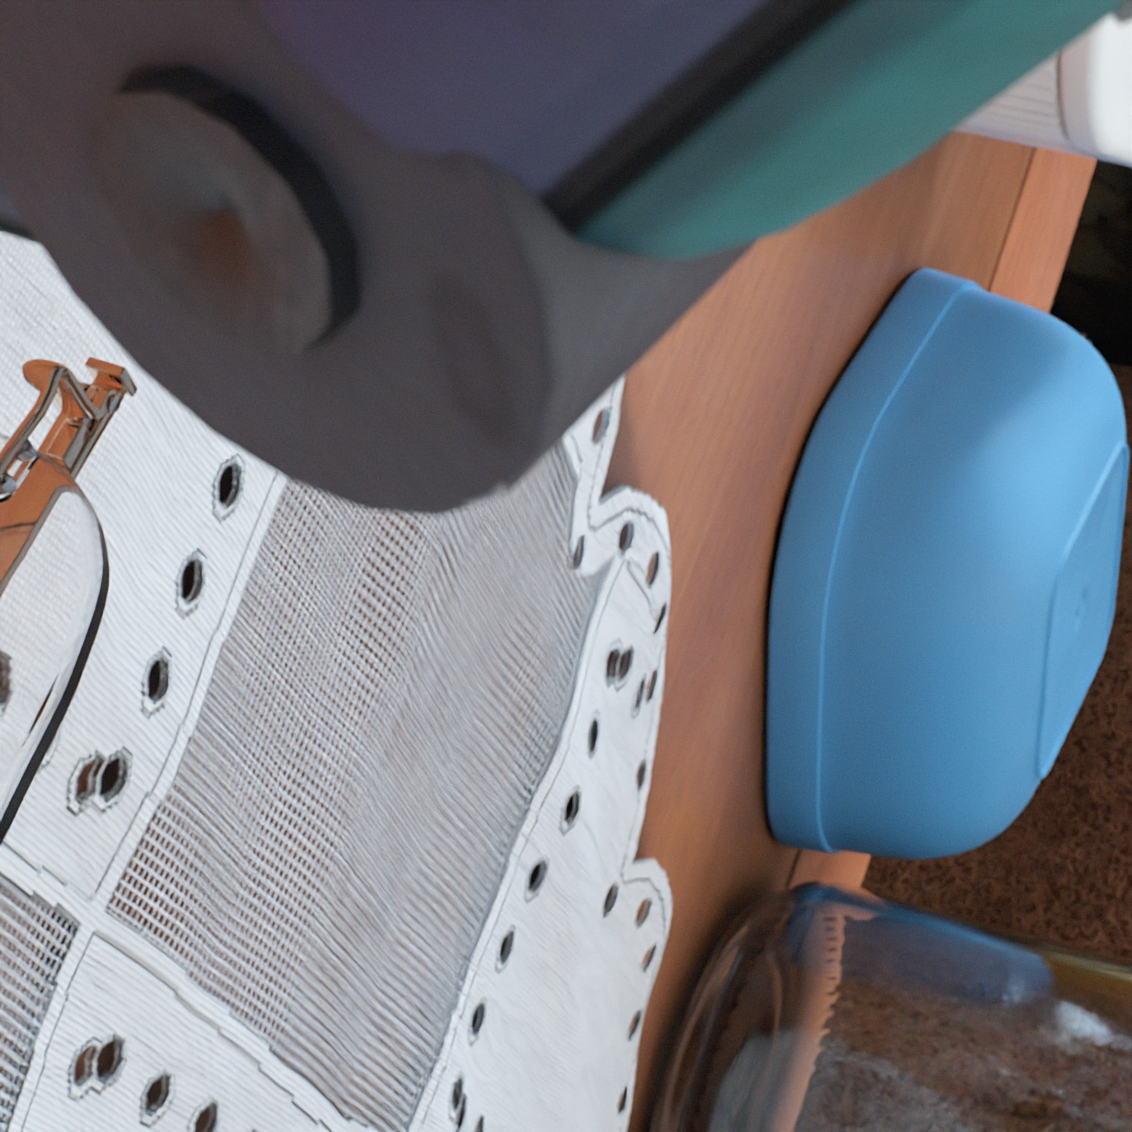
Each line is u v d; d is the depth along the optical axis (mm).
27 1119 308
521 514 396
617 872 467
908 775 534
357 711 360
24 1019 309
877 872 952
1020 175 629
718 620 500
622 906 473
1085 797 935
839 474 517
